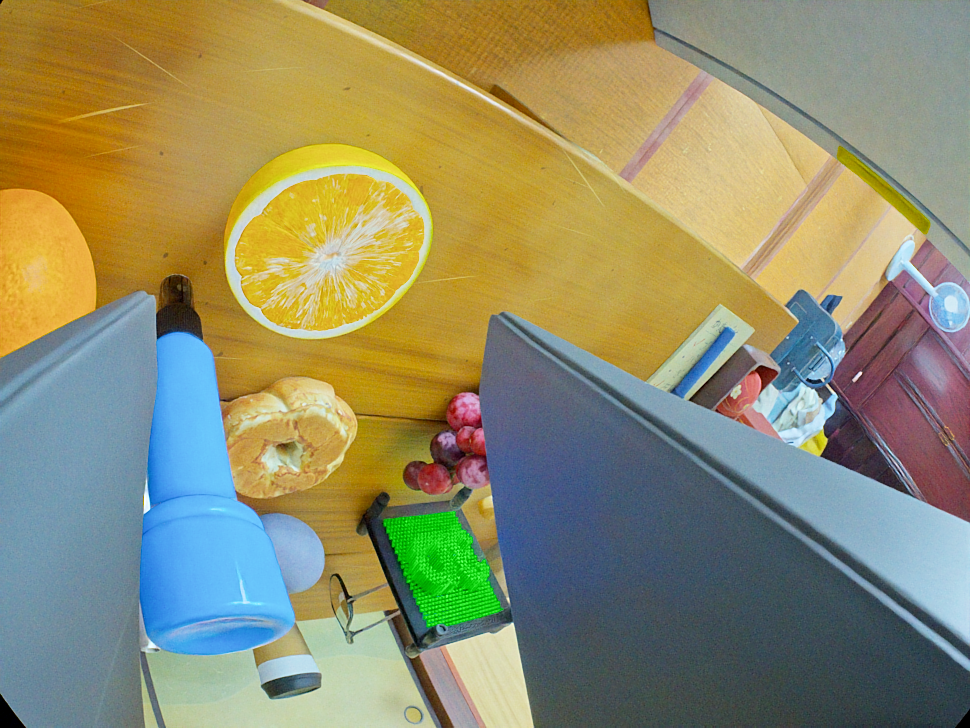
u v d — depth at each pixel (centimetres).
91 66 12.2
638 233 31.8
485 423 7.0
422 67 18.7
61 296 12.1
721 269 39.4
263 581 12.1
